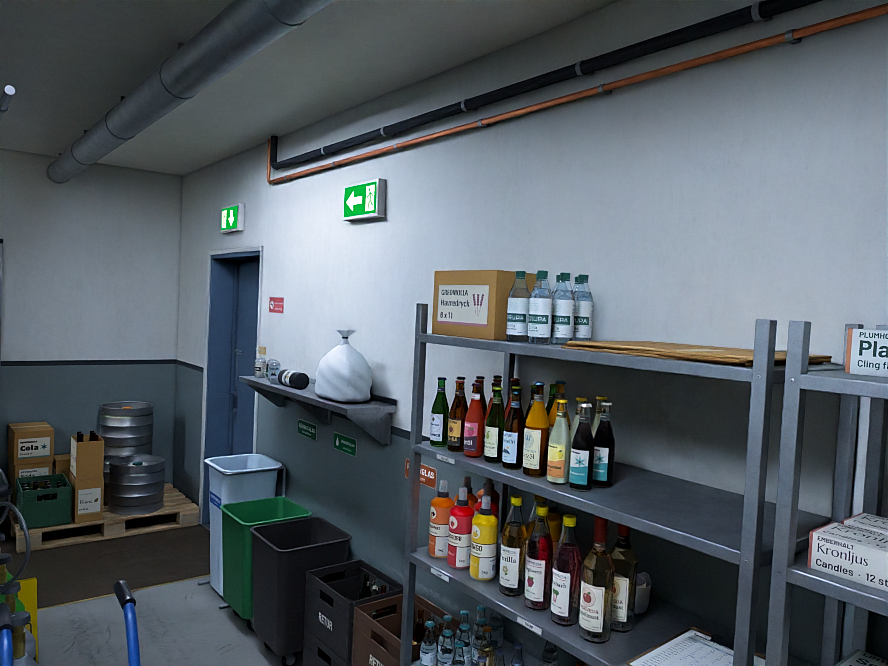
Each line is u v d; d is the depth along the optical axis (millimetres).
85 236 5423
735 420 1861
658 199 2065
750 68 1841
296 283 4046
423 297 3023
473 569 2092
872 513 1551
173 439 5937
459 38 2558
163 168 5544
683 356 1506
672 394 2017
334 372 3176
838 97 1663
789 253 1751
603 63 2158
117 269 5580
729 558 1390
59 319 5348
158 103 2876
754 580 1355
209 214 5286
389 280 3244
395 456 3183
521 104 2544
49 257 5280
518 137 2554
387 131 3152
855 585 1225
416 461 2283
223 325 5304
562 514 2355
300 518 3707
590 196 2275
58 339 5352
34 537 4629
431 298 2975
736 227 1866
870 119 1606
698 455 1948
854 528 1333
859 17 1588
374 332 3344
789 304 1750
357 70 2967
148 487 5071
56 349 5348
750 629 1357
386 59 2816
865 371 1340
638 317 2117
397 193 3199
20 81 3365
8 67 3158
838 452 1610
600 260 2238
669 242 2033
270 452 4311
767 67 1804
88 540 4835
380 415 3193
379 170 3328
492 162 2669
